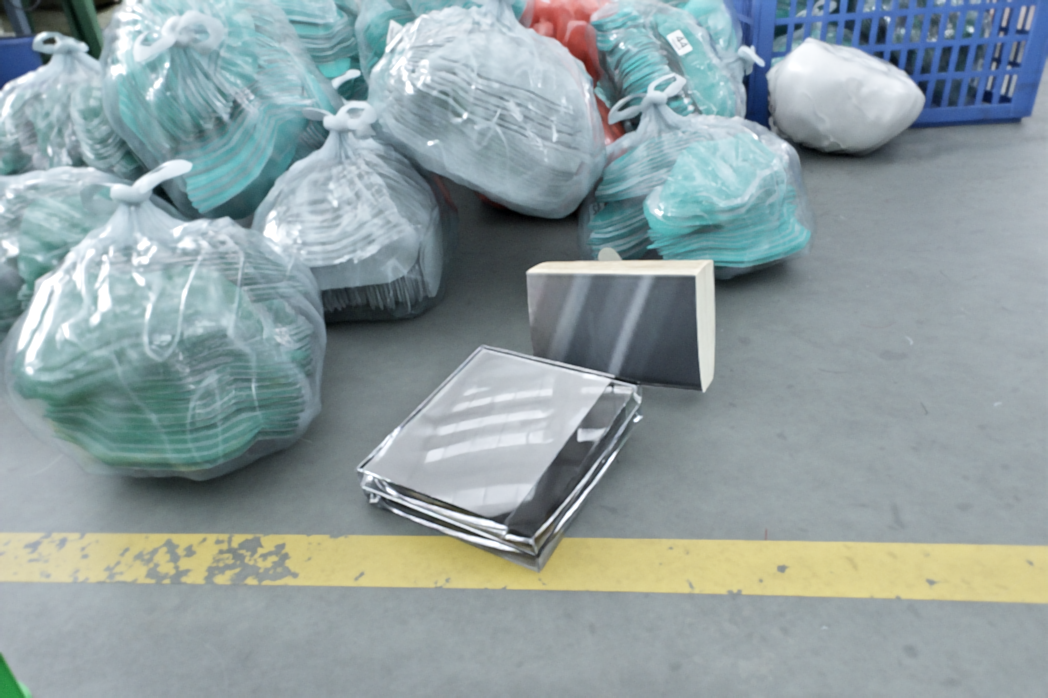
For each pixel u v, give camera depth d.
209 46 0.849
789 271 0.939
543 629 0.454
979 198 1.148
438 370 0.764
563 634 0.450
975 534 0.504
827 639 0.435
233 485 0.609
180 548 0.544
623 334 0.663
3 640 0.478
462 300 0.926
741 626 0.447
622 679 0.419
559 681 0.421
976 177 1.249
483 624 0.461
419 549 0.525
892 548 0.496
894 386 0.678
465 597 0.482
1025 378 0.676
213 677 0.440
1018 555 0.484
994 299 0.826
